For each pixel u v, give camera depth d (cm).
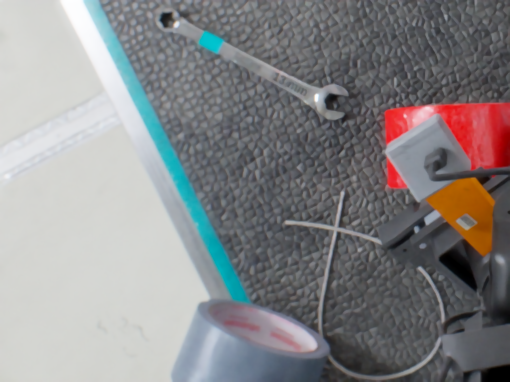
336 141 73.8
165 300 171.1
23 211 171.7
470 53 74.1
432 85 74.0
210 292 77.2
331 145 73.8
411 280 73.4
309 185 73.7
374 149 73.8
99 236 171.5
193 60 74.1
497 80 74.0
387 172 73.7
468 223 53.2
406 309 73.3
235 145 73.8
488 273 54.9
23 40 172.9
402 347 73.2
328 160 73.8
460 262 61.2
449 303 73.4
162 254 171.4
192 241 77.3
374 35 74.1
